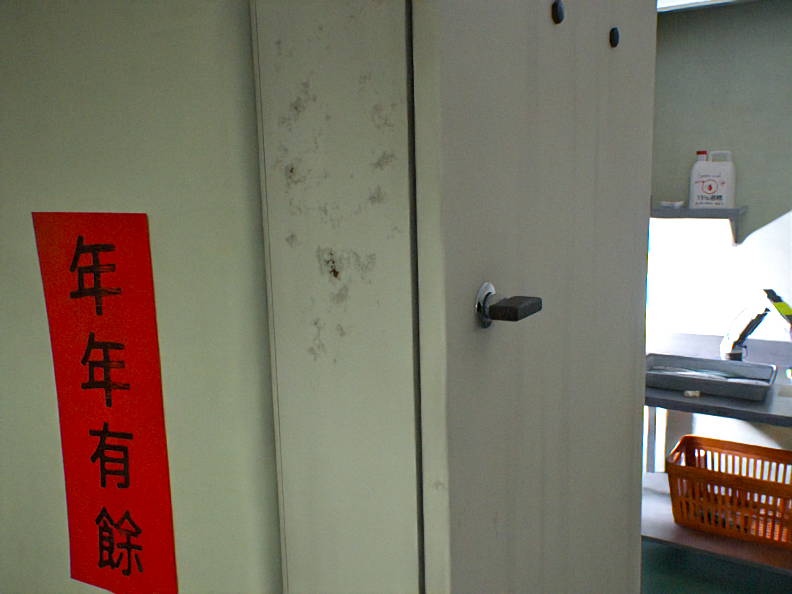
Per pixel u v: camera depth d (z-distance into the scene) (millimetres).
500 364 479
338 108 424
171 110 469
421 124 399
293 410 480
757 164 3511
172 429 518
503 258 472
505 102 459
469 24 412
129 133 494
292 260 461
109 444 559
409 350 423
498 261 466
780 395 3119
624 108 675
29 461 626
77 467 585
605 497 708
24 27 537
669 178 3731
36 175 558
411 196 410
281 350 477
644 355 801
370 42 406
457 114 407
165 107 472
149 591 559
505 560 507
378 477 450
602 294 657
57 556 624
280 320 474
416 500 438
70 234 543
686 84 3623
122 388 540
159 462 530
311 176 442
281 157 453
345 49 415
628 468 774
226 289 468
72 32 509
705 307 3734
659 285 3839
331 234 441
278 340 478
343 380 453
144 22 470
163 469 529
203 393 495
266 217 467
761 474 3495
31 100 546
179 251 486
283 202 457
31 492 631
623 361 731
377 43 404
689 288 3761
